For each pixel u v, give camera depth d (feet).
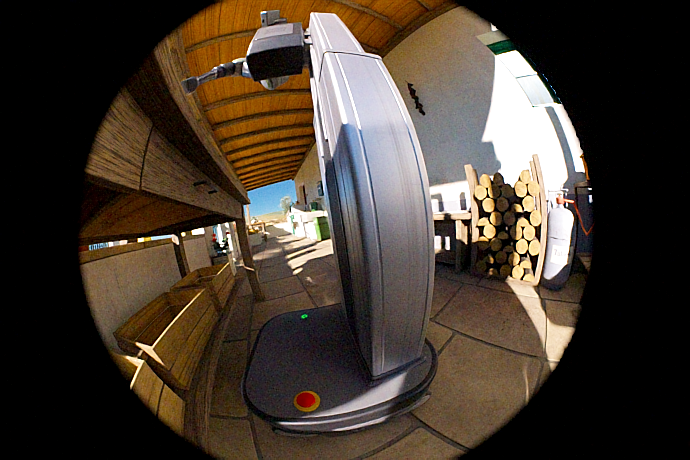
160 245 1.775
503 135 1.489
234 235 9.014
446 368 0.845
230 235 8.442
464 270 2.800
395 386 0.485
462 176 3.057
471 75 1.264
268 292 3.677
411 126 0.486
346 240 0.719
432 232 0.533
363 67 0.426
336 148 0.592
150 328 0.504
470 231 3.038
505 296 1.300
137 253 0.965
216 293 1.680
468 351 0.894
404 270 0.519
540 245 0.857
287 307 2.882
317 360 0.799
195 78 0.536
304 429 0.290
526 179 0.981
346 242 0.726
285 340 1.023
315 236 13.249
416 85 3.065
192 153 0.661
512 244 1.550
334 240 1.115
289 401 0.439
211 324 1.195
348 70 0.417
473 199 2.280
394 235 0.499
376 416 0.357
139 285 0.843
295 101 6.530
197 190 0.887
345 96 0.429
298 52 0.607
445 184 3.645
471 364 0.699
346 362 0.759
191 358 0.552
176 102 0.213
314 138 11.763
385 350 0.548
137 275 0.855
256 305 2.975
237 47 1.527
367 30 1.962
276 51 0.534
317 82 0.658
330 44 0.414
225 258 4.958
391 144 0.475
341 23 0.379
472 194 2.277
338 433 0.344
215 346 0.917
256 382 0.544
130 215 0.366
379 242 0.492
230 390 0.740
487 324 1.083
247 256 3.065
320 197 13.544
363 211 0.473
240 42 1.356
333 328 1.158
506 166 1.744
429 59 1.976
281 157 14.175
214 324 1.262
